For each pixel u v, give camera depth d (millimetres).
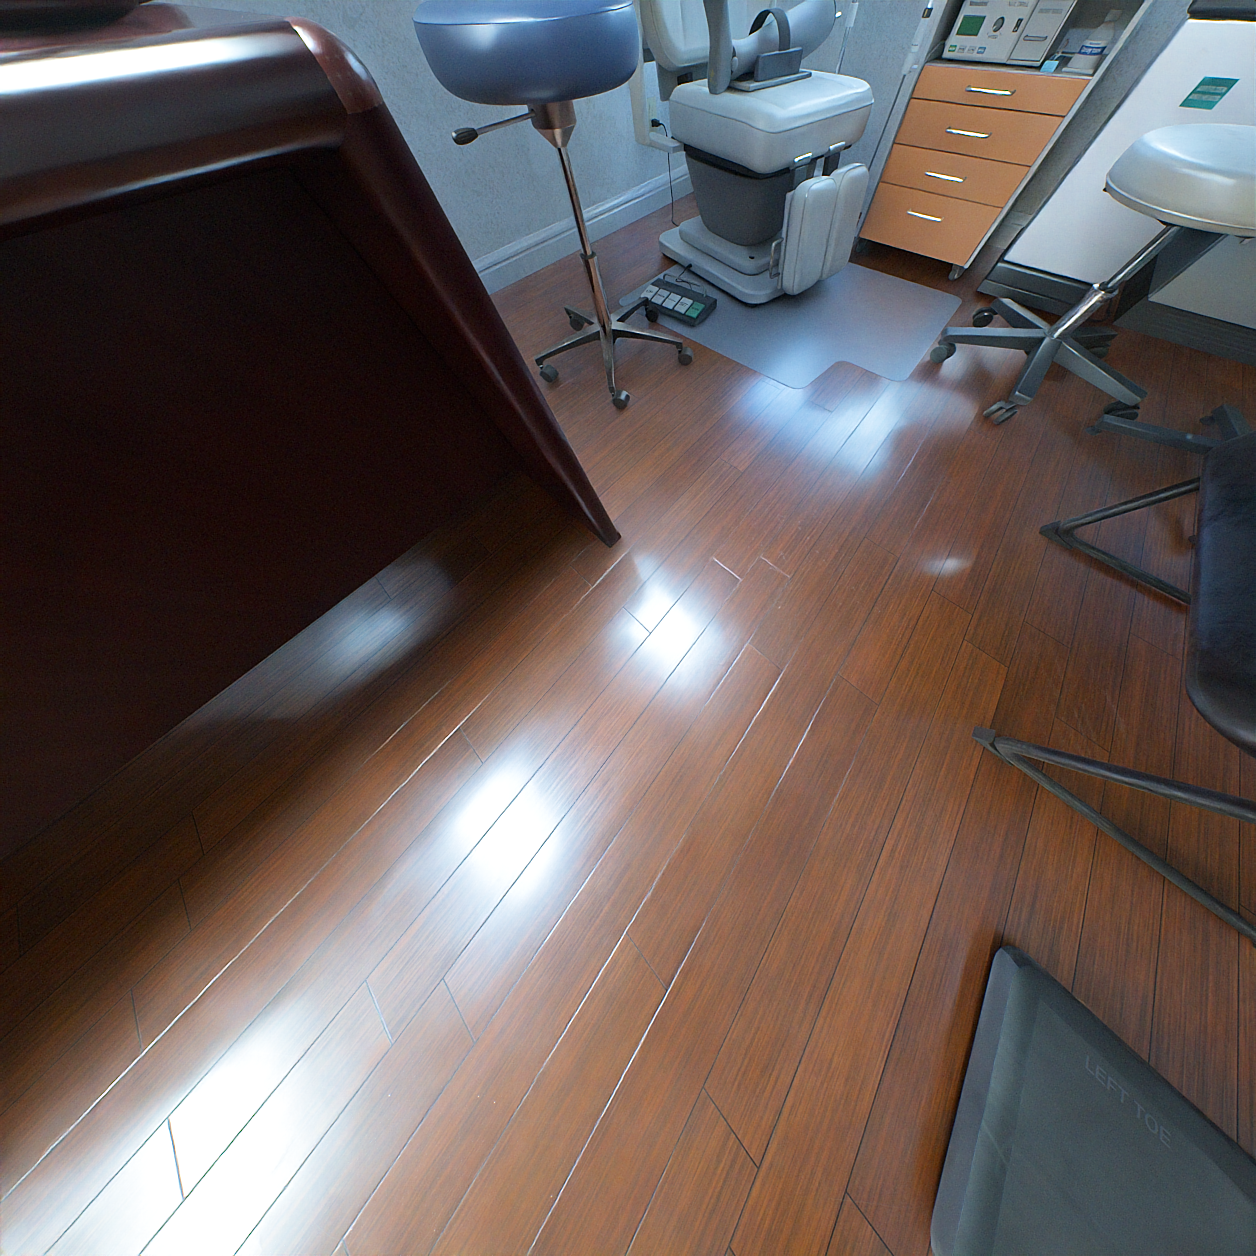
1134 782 403
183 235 273
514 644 724
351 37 875
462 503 647
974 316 1244
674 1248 385
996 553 798
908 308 1324
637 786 596
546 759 620
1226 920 485
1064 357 989
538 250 1518
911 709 644
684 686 674
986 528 832
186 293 289
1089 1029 424
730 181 1153
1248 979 470
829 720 638
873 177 1675
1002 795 576
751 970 487
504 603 770
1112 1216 362
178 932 522
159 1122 436
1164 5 1001
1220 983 469
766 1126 422
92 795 612
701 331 1284
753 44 958
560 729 643
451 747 633
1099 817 537
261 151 172
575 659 706
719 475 937
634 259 1592
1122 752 602
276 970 499
